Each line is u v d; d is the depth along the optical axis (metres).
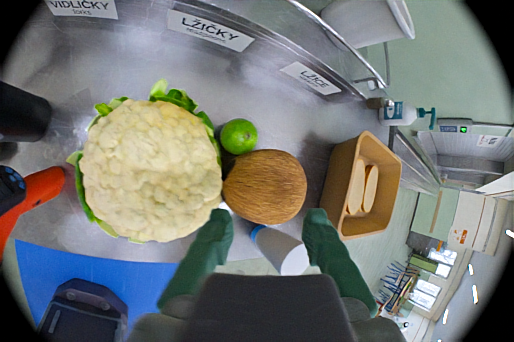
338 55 0.243
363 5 0.147
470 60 0.178
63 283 0.240
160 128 0.143
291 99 0.322
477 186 1.831
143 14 0.150
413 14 0.182
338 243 0.098
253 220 0.227
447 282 4.119
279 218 0.214
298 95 0.329
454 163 1.210
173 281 0.071
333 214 0.337
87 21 0.134
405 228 3.934
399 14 0.119
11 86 0.062
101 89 0.176
